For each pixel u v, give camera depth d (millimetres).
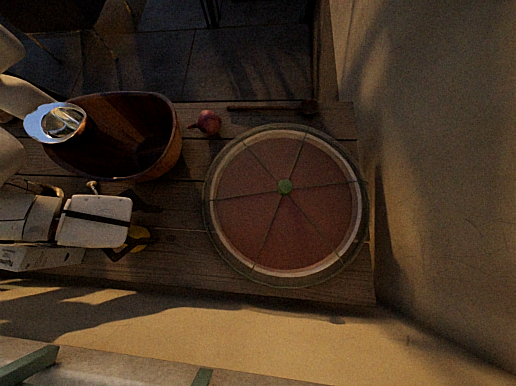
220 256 488
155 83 1695
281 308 437
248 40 1749
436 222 374
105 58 1864
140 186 572
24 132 685
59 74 1857
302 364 243
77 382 147
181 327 317
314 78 1499
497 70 281
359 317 415
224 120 616
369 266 448
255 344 281
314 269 427
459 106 336
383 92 566
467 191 317
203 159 580
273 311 416
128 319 332
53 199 320
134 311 366
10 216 276
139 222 537
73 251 493
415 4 449
